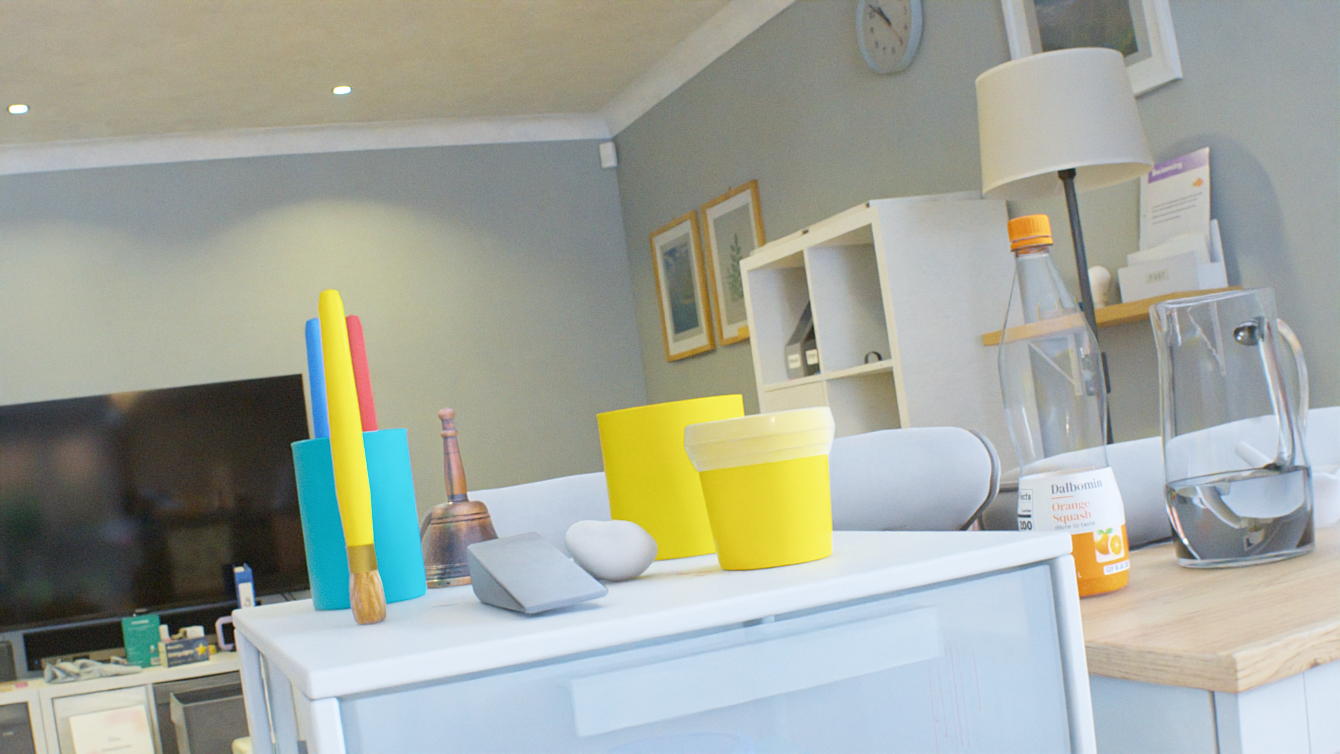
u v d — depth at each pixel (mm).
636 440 863
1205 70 2674
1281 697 702
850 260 3568
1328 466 1159
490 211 5523
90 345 4885
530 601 627
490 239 5512
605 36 4607
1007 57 3274
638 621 586
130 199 4986
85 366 4871
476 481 5397
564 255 5626
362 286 5297
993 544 670
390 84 4809
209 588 4903
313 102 4883
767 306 3859
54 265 4859
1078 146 2462
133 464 4842
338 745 533
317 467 801
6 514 4652
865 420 3540
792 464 711
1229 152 2644
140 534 4828
